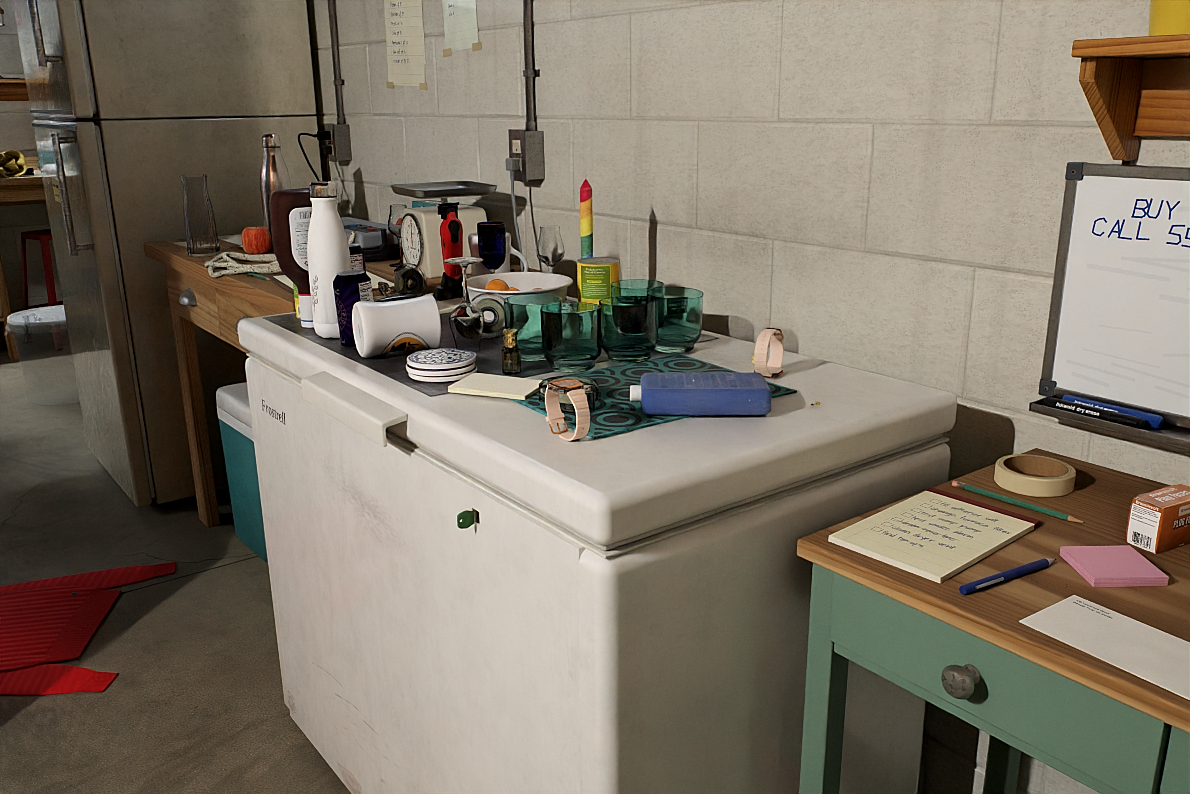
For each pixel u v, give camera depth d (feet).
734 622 3.826
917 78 4.847
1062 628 3.089
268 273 7.619
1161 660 2.909
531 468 3.608
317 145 10.464
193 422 9.709
